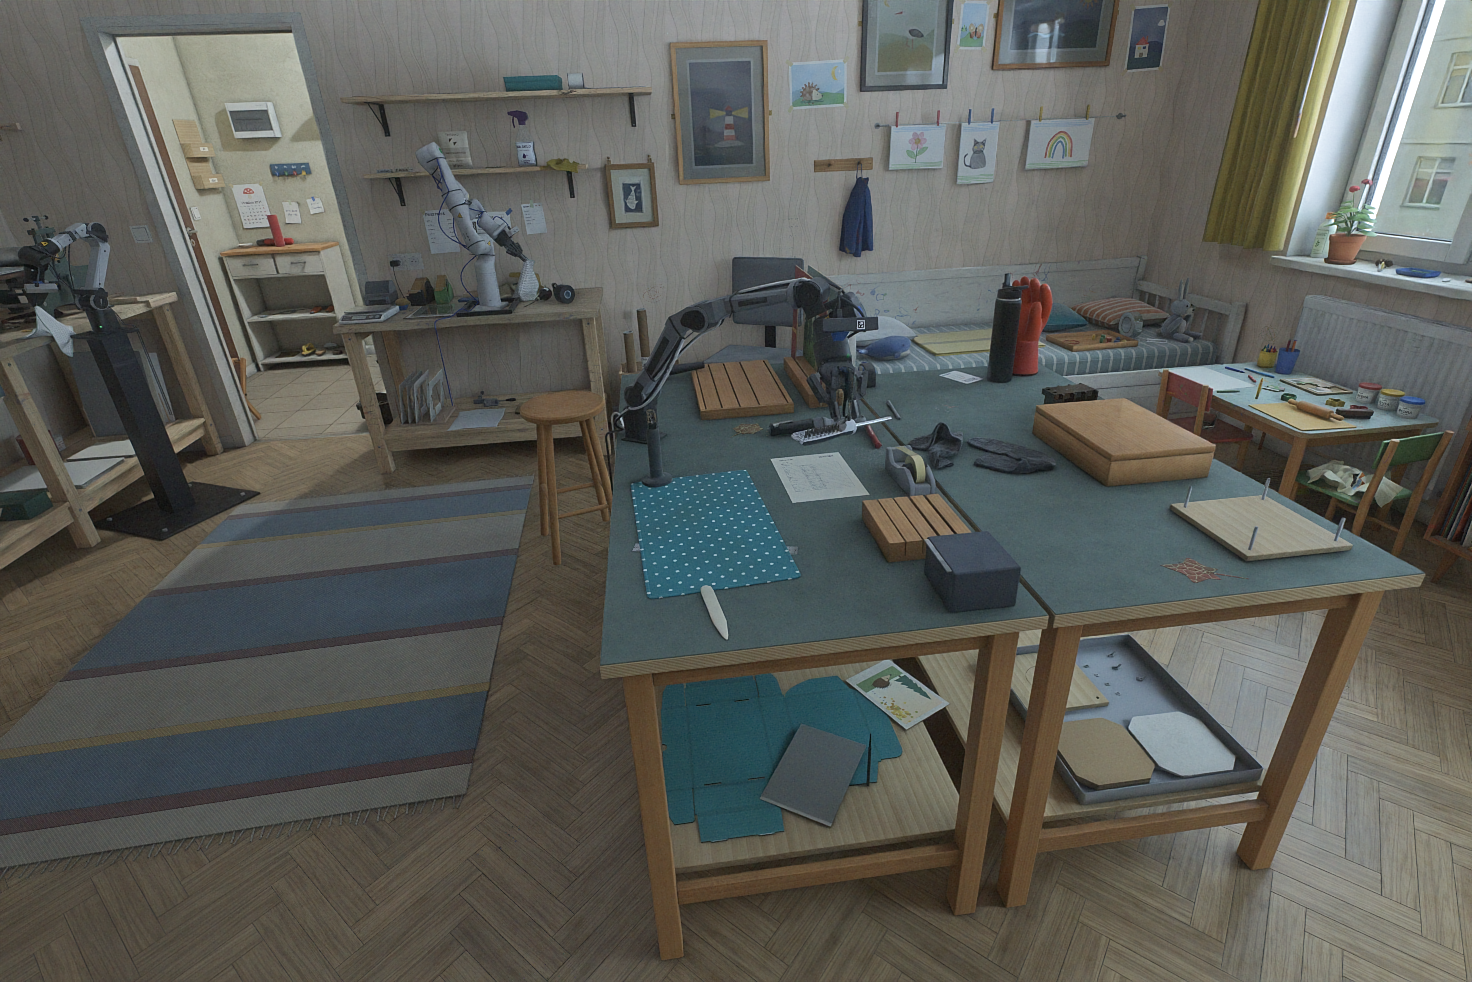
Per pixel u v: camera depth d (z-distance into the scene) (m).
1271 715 1.932
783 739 1.651
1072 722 1.632
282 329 5.698
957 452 1.681
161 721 2.063
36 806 1.803
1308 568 1.215
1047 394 1.892
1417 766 1.763
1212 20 3.627
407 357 3.972
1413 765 1.766
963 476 1.591
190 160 4.918
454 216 3.319
